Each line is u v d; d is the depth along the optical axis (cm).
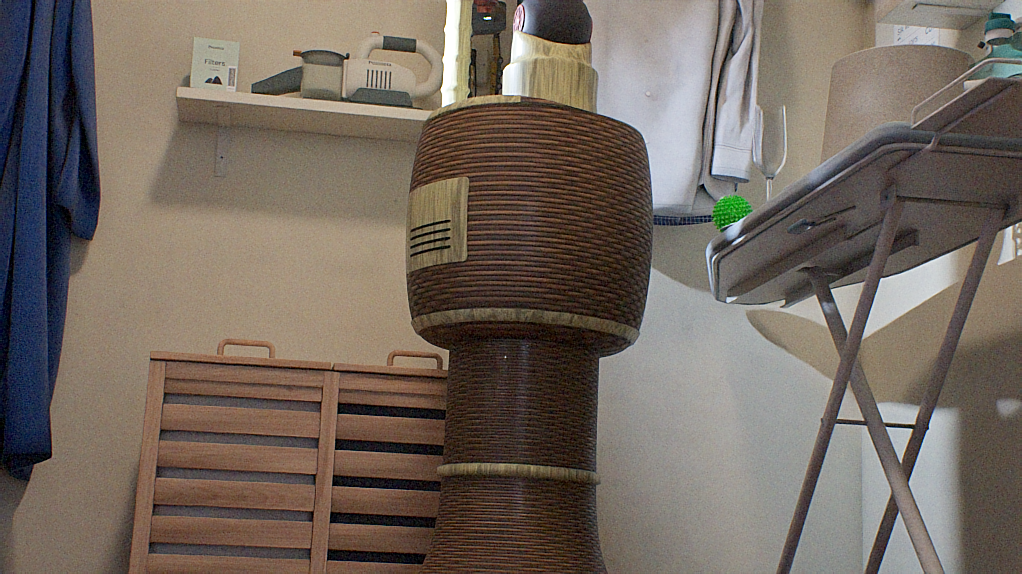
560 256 234.1
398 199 325.5
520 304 233.0
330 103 309.3
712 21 322.2
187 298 315.0
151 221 316.6
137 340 312.0
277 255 319.4
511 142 236.7
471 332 237.8
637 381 326.6
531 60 253.3
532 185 234.8
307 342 317.2
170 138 320.2
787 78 344.1
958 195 232.7
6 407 287.7
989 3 285.3
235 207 319.8
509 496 233.6
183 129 321.0
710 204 320.0
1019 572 263.5
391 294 321.7
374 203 324.5
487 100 240.5
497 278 233.2
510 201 234.4
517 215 233.9
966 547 282.4
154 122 320.3
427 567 238.0
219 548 268.3
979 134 206.5
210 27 325.7
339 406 276.0
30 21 308.7
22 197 296.6
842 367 244.6
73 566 302.7
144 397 310.3
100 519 305.0
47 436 290.1
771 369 331.7
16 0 306.1
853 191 232.9
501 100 239.6
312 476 273.1
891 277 323.0
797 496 327.7
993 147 210.5
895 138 208.6
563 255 234.3
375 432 274.3
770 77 343.5
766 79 343.3
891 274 290.4
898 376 315.9
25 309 292.4
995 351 276.6
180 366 270.7
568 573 232.1
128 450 308.0
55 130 304.8
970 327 286.6
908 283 314.5
